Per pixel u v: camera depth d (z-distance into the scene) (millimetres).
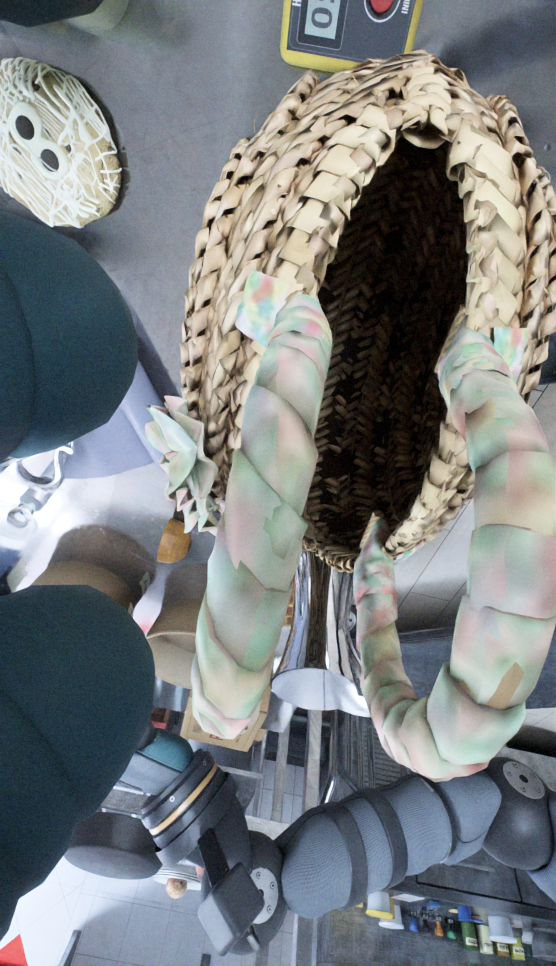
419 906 2074
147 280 374
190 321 192
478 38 261
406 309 346
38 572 673
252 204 147
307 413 88
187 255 358
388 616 163
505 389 104
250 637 78
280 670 271
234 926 205
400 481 308
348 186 128
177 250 356
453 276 299
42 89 285
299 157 136
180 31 274
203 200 332
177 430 171
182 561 614
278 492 79
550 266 165
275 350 100
